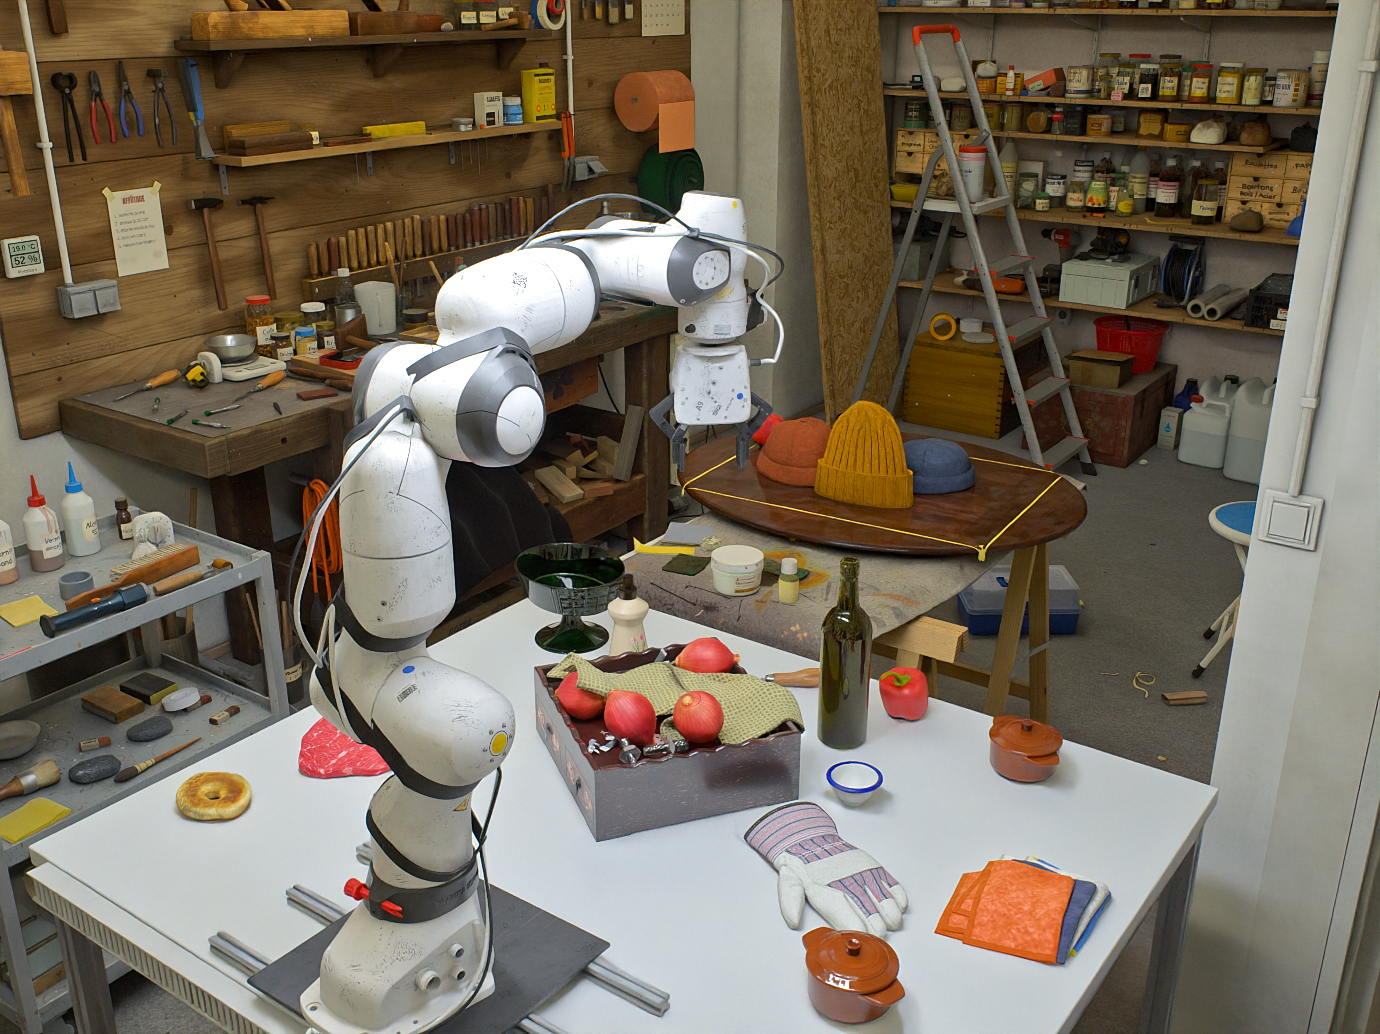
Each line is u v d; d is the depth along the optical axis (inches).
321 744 80.05
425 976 57.44
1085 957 63.62
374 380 54.40
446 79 167.98
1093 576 180.36
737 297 67.25
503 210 179.81
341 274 155.34
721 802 74.14
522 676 89.57
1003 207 212.07
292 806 75.33
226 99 143.21
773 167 222.26
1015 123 221.74
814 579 105.72
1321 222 72.95
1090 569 182.53
